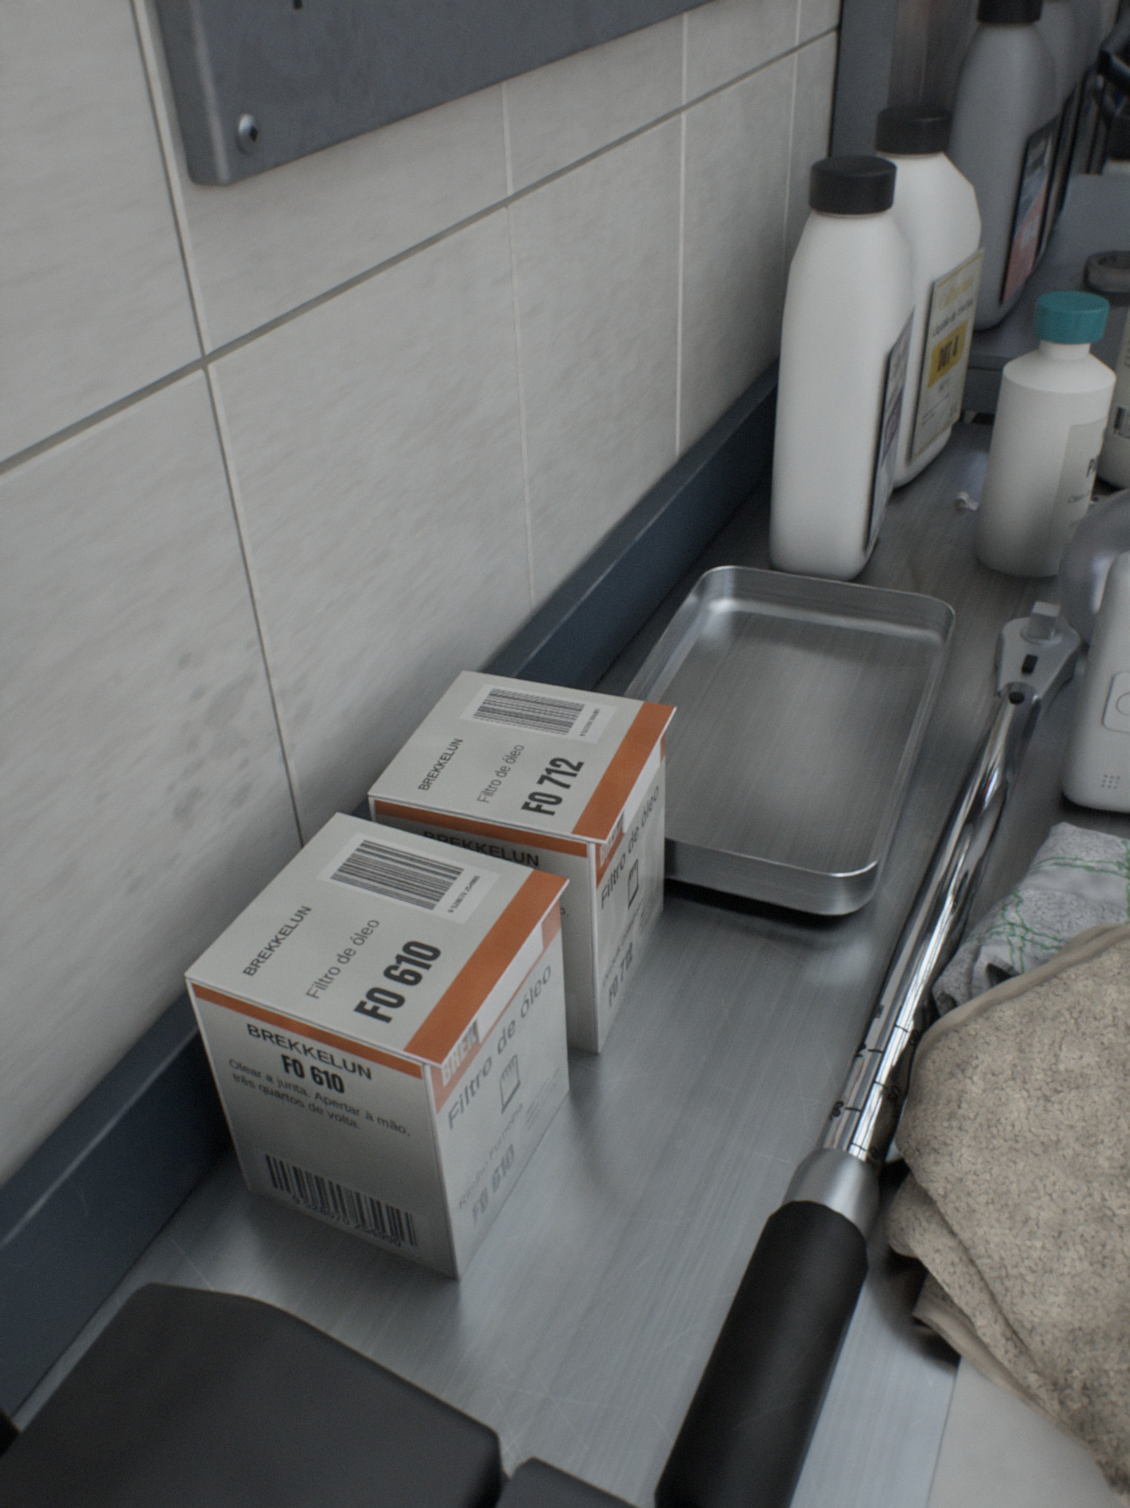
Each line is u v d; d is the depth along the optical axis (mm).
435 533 540
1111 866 512
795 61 827
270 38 355
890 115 752
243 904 473
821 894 527
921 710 650
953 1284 387
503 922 398
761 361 906
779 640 710
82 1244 398
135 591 383
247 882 472
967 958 480
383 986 378
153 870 421
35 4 306
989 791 572
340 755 511
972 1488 360
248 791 459
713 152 730
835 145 927
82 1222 396
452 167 488
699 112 698
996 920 485
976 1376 385
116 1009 420
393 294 471
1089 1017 423
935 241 777
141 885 417
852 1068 452
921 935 499
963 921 514
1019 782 614
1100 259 1103
